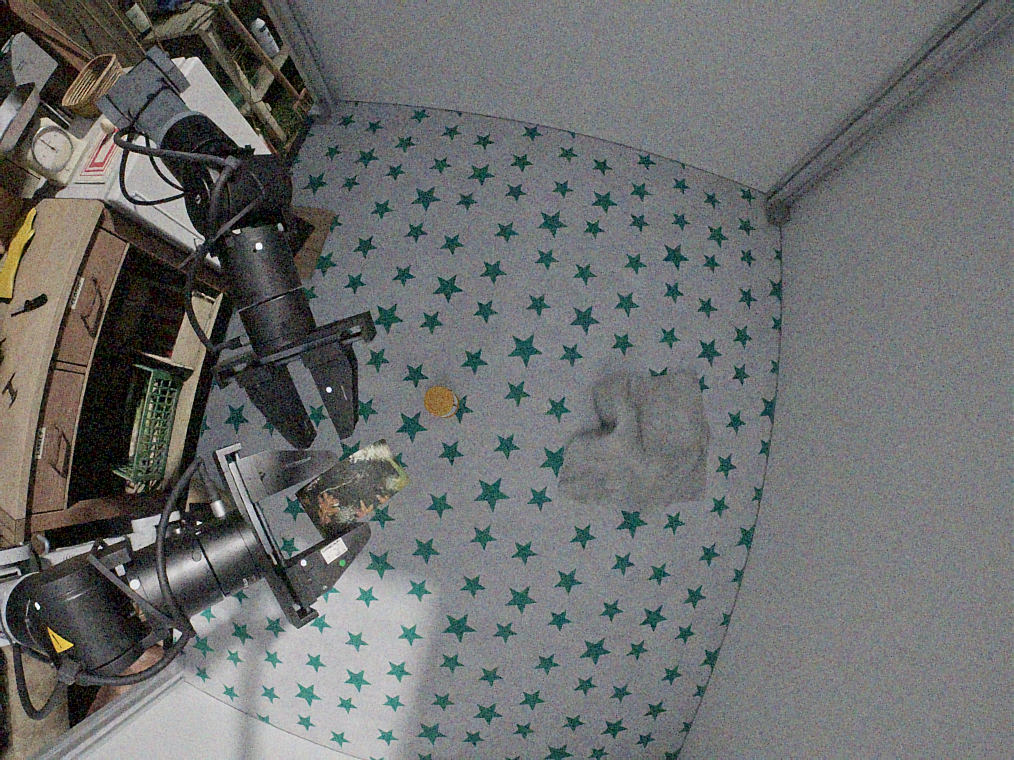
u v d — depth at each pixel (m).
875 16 0.288
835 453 0.465
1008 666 0.146
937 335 0.319
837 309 0.516
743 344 0.666
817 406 0.529
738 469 0.628
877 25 0.297
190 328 1.266
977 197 0.261
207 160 0.210
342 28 0.558
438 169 0.725
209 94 0.958
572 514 0.619
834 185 0.538
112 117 0.259
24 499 0.610
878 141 0.423
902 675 0.238
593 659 0.574
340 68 0.662
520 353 0.664
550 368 0.659
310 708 0.551
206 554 0.205
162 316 1.359
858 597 0.342
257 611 0.584
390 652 0.576
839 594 0.374
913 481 0.318
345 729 0.544
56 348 0.704
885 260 0.416
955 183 0.290
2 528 0.573
